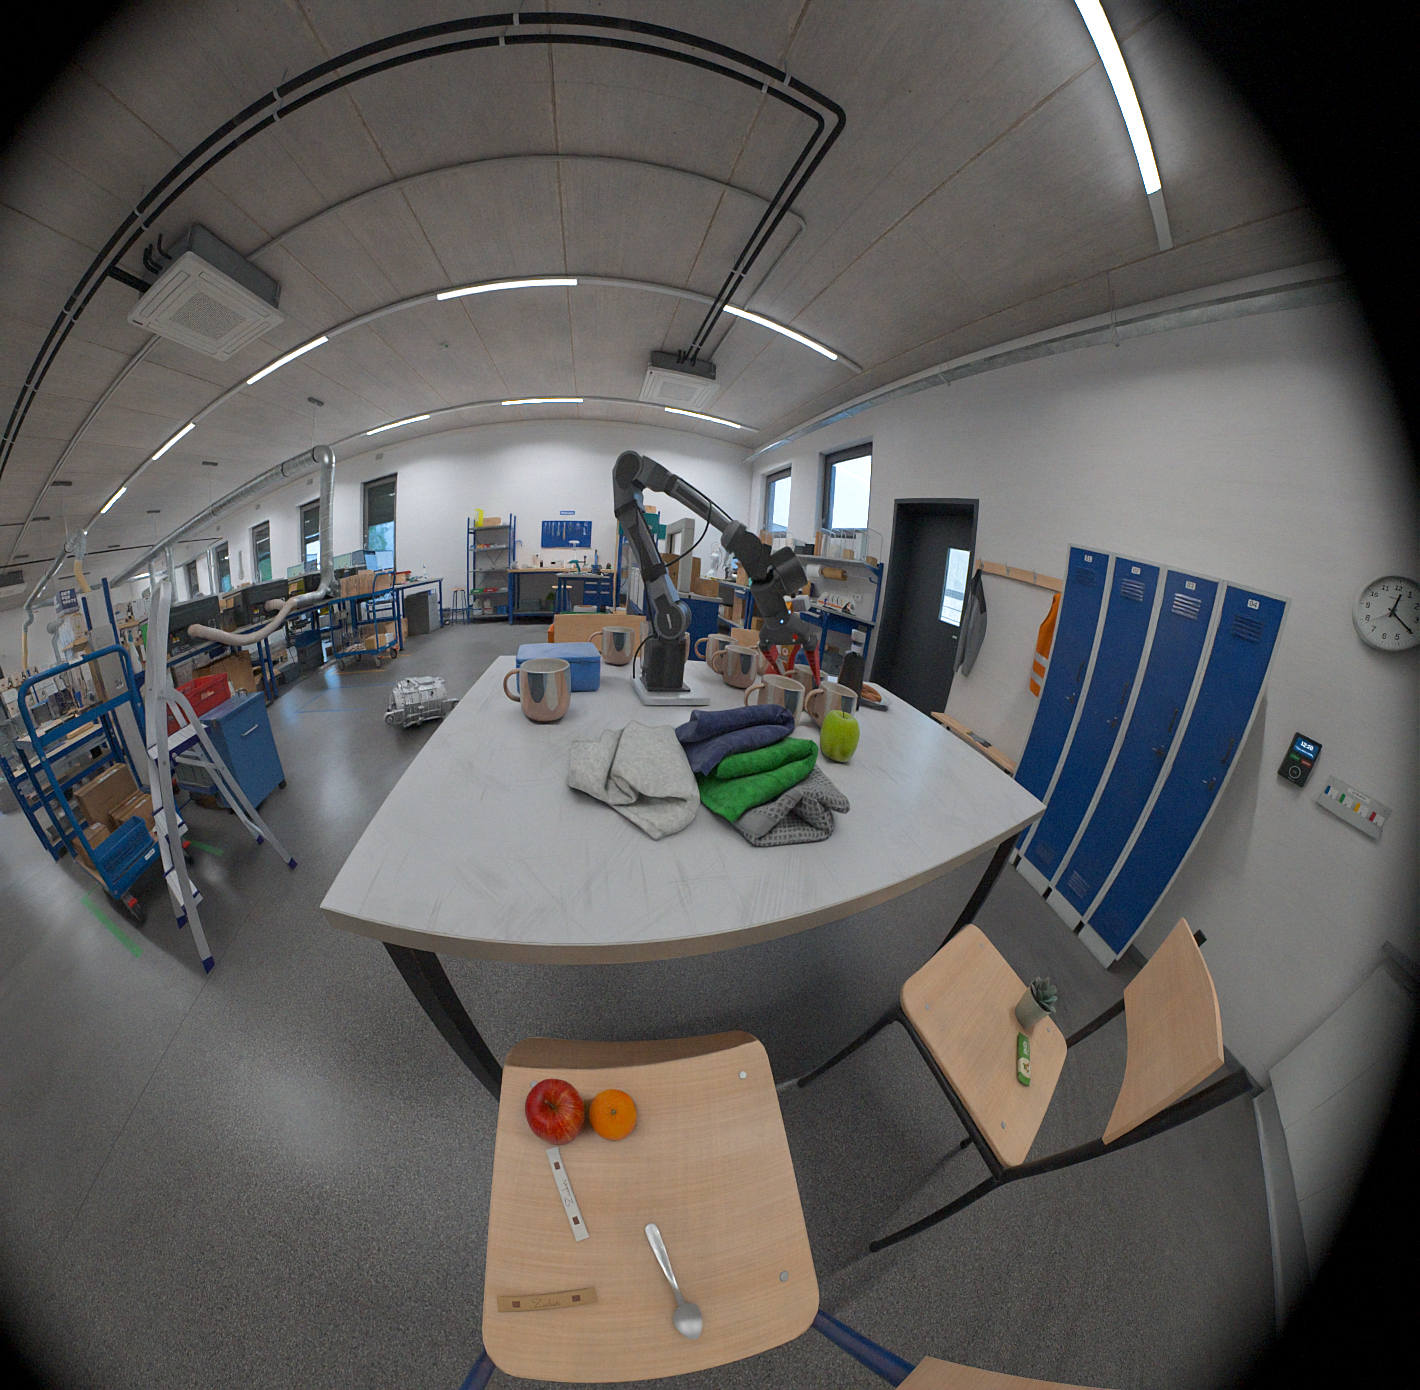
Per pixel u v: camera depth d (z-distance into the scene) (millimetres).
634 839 346
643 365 3145
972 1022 318
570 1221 184
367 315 1232
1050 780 980
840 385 2533
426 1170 358
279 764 1273
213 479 1873
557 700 540
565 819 361
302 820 1163
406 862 270
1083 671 735
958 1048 292
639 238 1182
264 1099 265
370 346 1658
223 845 809
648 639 676
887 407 2218
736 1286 121
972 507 1639
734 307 1818
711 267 1409
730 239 1090
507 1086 316
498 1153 238
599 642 1395
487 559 5757
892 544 2692
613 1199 215
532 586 6123
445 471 4880
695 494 555
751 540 548
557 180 653
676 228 1065
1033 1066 190
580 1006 834
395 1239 202
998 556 1467
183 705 403
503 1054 669
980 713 1846
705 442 5425
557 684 531
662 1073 362
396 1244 194
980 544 1621
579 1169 242
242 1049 314
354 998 640
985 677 1774
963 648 1912
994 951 423
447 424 4278
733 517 6097
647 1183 234
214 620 1432
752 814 355
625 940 245
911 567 2733
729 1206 204
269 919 686
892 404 2135
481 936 227
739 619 5767
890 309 1153
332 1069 443
